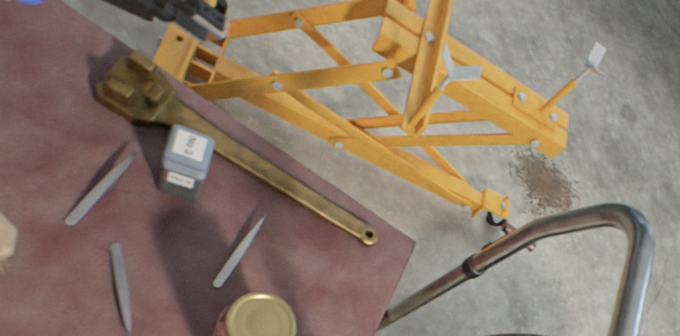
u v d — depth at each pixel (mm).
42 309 598
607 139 2304
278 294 744
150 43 1362
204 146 648
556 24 2303
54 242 619
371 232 832
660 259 2304
